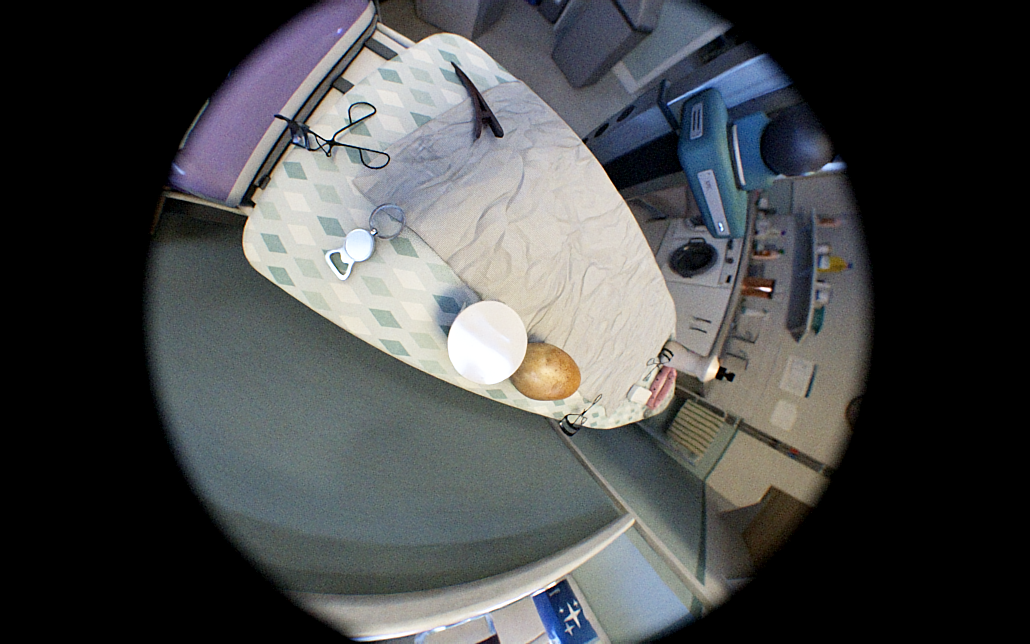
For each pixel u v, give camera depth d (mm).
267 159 82
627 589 120
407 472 161
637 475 463
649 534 188
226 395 75
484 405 437
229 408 71
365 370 269
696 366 303
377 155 118
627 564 152
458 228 162
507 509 180
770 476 454
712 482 714
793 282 763
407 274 156
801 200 680
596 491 298
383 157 119
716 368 267
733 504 516
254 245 91
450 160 142
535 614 106
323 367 203
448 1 358
